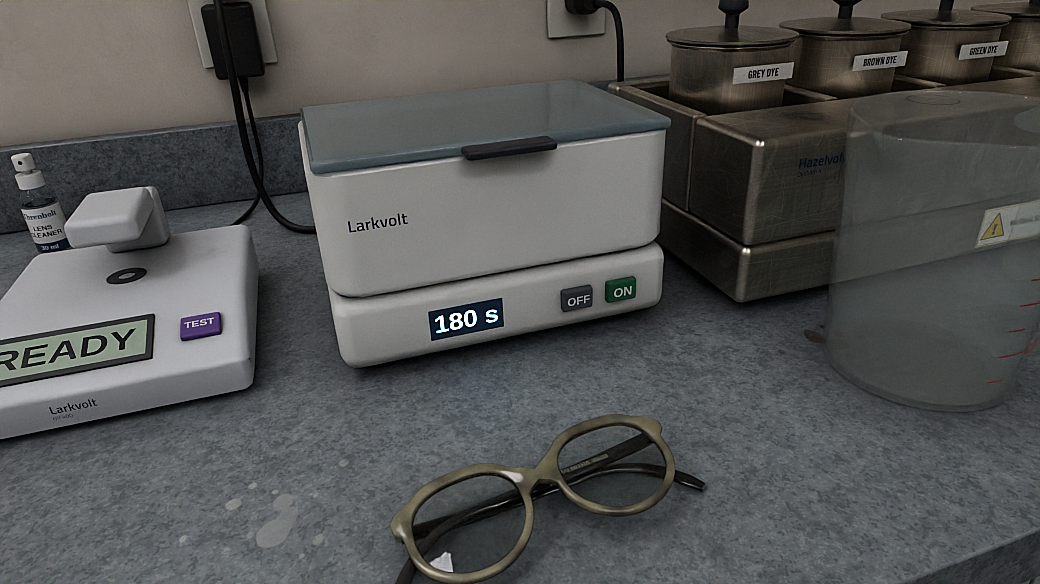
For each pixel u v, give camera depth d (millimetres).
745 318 443
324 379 399
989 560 275
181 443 351
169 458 341
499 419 359
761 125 418
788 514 292
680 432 343
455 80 733
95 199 429
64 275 439
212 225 636
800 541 279
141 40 623
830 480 309
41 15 590
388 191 346
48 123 627
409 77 716
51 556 286
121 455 344
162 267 444
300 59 674
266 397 385
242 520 301
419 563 264
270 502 311
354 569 275
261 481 323
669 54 800
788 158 400
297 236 602
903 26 493
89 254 469
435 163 347
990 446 324
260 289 510
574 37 754
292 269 540
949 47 523
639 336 428
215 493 317
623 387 380
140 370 366
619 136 377
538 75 760
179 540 292
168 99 651
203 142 660
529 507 278
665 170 497
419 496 286
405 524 277
